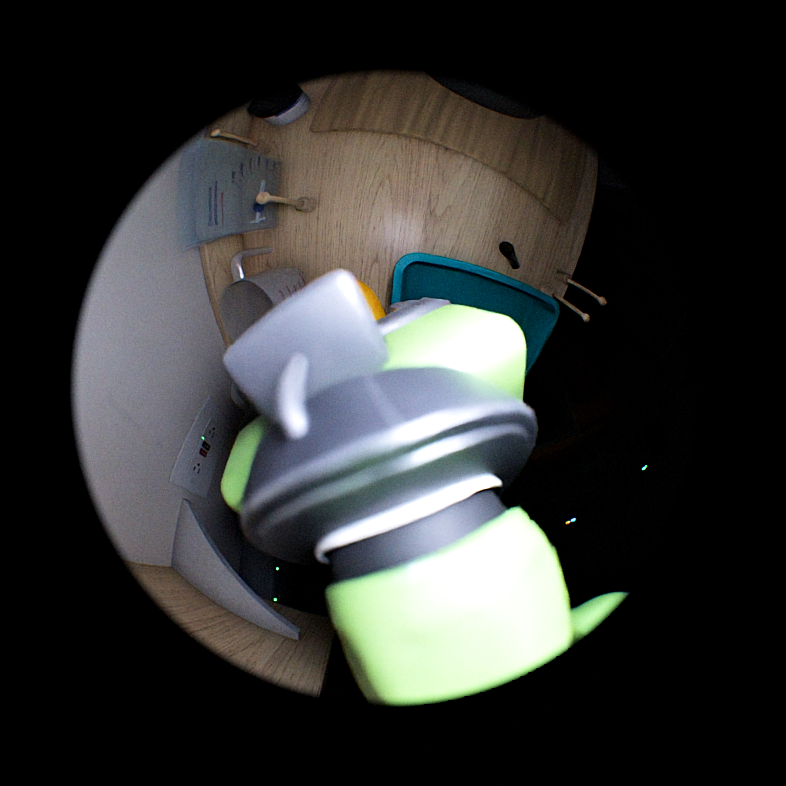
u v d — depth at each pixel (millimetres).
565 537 1105
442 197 129
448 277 213
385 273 219
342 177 110
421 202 139
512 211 119
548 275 173
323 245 184
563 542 1084
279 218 141
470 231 159
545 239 131
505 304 228
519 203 105
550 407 1888
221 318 173
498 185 95
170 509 68
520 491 2636
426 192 127
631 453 579
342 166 97
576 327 986
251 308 241
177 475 99
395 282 176
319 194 126
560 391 968
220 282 146
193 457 138
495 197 111
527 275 185
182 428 127
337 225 164
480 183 101
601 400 484
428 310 57
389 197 136
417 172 105
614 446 895
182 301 102
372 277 224
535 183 65
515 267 172
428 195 130
